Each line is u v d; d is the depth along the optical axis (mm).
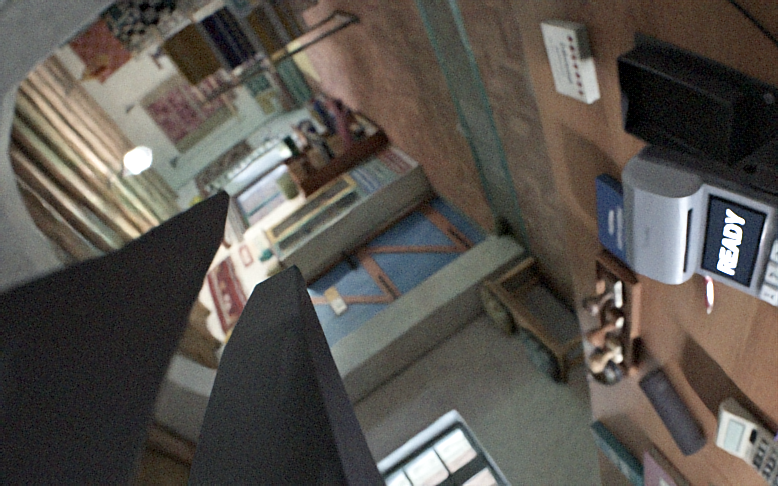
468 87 2642
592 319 927
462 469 3696
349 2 3094
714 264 318
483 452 3736
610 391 1106
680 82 320
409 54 2973
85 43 4877
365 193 4751
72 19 1321
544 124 598
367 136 5232
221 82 6439
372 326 3891
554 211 2869
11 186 1774
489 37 2056
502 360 3798
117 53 5250
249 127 7272
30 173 2785
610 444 1302
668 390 759
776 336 463
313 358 69
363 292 4637
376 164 4952
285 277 83
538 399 3561
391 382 4037
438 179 4528
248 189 6916
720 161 371
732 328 531
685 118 371
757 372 535
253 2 1649
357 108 5273
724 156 362
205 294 5532
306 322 74
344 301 4632
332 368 74
